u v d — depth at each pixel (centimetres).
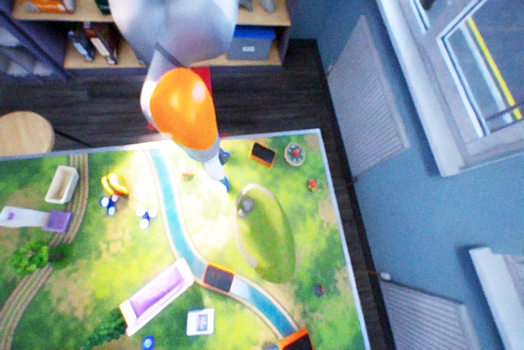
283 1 158.9
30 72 151.1
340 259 71.4
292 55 211.4
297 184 76.4
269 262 63.2
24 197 61.2
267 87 195.6
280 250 64.7
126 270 60.4
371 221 153.3
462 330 92.4
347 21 156.6
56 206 61.9
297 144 79.1
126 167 68.2
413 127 110.5
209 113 36.8
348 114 160.7
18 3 122.2
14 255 48.0
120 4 48.2
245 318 61.9
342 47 166.4
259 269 63.8
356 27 141.0
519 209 72.6
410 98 110.5
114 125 162.3
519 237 73.4
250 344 60.3
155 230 64.5
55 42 149.6
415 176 112.4
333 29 176.5
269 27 165.5
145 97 35.9
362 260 165.0
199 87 32.8
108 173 66.8
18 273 47.4
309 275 68.3
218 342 59.2
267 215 67.0
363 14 138.9
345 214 173.4
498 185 77.7
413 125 110.4
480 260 80.2
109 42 153.7
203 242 65.8
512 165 73.2
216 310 61.3
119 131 161.6
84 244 60.4
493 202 79.7
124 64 163.6
